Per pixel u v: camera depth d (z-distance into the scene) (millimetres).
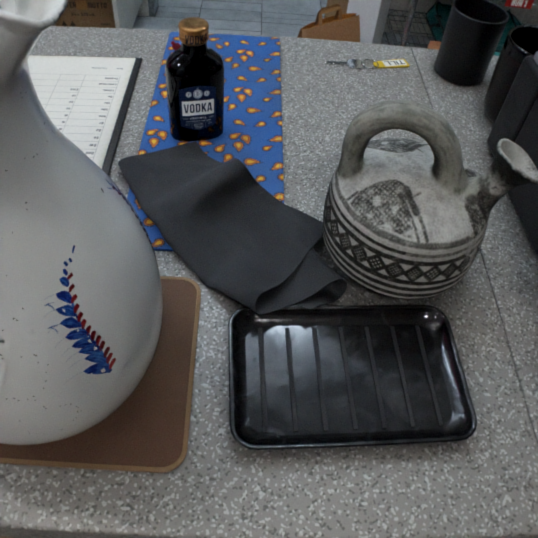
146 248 333
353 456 408
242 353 452
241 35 795
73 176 271
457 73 744
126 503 373
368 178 447
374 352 462
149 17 2674
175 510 373
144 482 384
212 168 557
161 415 415
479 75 747
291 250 518
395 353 463
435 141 409
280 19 2747
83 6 2159
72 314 271
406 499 389
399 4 2623
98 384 307
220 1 2837
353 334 473
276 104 686
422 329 481
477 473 404
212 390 435
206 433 412
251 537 366
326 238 490
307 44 797
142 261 321
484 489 396
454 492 394
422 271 437
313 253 514
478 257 548
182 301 485
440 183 436
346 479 396
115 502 373
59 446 393
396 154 461
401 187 435
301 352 458
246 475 393
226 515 374
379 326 480
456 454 413
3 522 357
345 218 446
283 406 425
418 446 416
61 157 265
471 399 428
